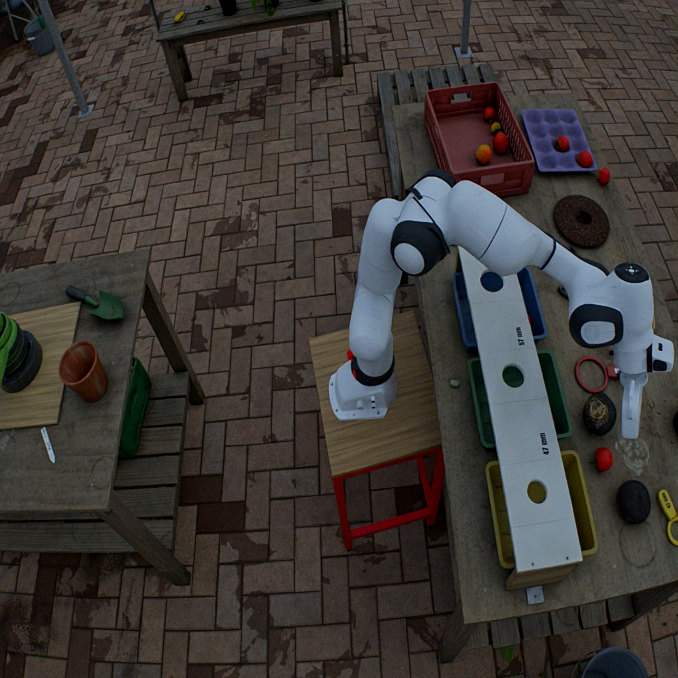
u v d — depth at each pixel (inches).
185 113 142.12
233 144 132.57
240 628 77.14
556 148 71.56
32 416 60.54
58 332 66.45
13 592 82.38
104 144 140.33
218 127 137.18
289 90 141.57
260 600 78.81
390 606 76.34
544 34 145.16
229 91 144.72
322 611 77.23
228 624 77.43
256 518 85.25
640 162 115.56
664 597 55.21
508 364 50.00
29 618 79.83
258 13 129.92
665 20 148.00
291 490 86.99
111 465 56.85
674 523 45.83
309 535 83.01
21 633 78.65
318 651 74.33
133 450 80.64
